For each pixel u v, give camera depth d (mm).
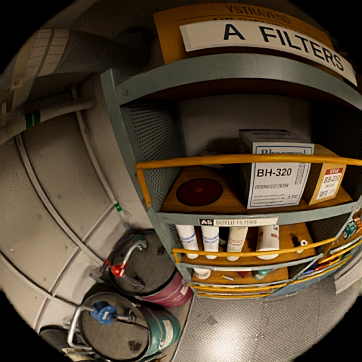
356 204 131
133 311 500
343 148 202
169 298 774
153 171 372
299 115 394
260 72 121
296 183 229
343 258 288
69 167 693
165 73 158
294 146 191
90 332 256
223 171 490
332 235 242
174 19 107
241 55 114
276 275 558
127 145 250
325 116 269
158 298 697
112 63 233
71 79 407
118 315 372
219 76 144
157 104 388
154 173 378
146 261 859
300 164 204
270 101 419
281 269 577
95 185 934
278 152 209
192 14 95
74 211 719
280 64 99
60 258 512
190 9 85
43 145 471
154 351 290
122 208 1132
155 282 699
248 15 66
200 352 457
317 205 224
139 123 301
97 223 916
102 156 847
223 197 361
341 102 109
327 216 200
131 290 643
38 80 185
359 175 124
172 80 163
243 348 373
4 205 183
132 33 255
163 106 433
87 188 853
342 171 162
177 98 438
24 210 332
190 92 337
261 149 217
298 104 367
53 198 560
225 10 72
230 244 415
